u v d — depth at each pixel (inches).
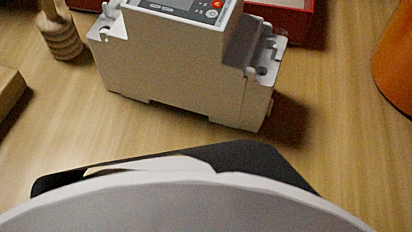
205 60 6.47
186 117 8.16
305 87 8.68
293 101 8.45
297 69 8.97
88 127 7.98
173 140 7.84
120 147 7.73
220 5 6.13
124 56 7.15
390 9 10.20
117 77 7.85
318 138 7.93
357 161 7.65
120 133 7.91
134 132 7.93
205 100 7.48
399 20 7.52
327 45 9.42
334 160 7.65
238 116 7.57
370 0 10.39
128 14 6.15
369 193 7.27
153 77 7.41
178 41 6.29
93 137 7.85
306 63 9.08
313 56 9.21
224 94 7.10
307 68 8.99
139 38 6.56
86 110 8.22
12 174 7.36
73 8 9.88
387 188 7.33
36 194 3.40
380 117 8.25
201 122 8.10
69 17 8.37
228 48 6.62
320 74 8.90
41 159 7.55
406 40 7.31
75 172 3.50
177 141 7.83
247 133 7.97
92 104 8.31
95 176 3.21
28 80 8.64
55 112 8.18
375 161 7.65
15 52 9.11
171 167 3.11
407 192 7.29
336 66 9.04
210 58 6.38
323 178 7.43
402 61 7.57
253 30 6.88
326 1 10.33
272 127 8.06
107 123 8.04
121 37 6.73
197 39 6.10
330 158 7.67
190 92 7.42
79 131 7.92
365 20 9.94
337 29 9.74
